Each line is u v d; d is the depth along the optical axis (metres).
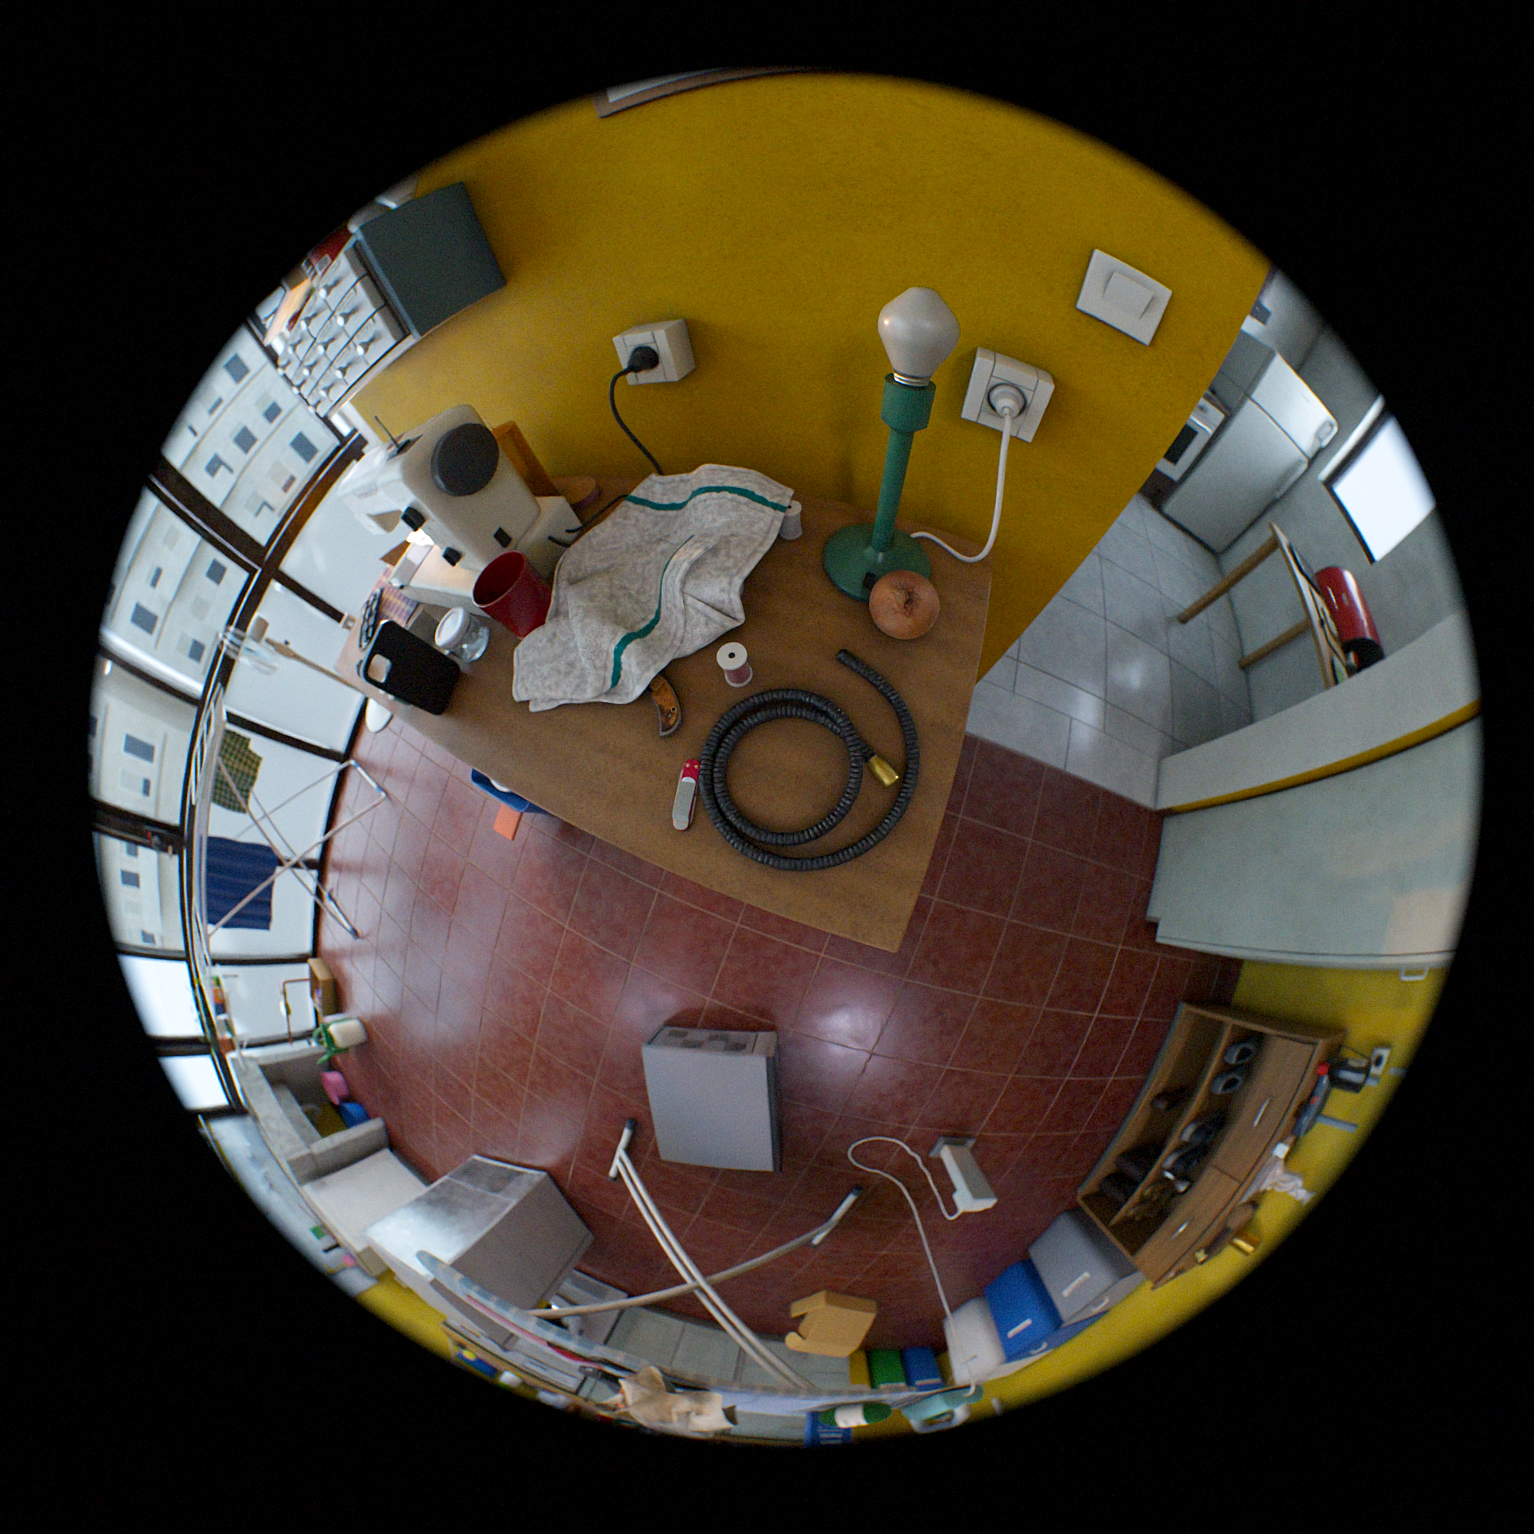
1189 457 0.967
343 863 1.176
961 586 0.445
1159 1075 0.731
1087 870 1.045
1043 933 1.009
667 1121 0.783
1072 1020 0.920
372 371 0.155
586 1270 0.607
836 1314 0.459
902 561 0.431
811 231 0.145
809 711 0.401
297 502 0.557
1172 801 0.980
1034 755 1.146
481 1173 0.682
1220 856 0.721
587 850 1.149
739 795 0.398
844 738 0.395
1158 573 1.315
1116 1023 0.890
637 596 0.447
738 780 0.402
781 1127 0.838
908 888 0.367
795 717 0.407
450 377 0.324
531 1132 0.879
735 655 0.385
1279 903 0.433
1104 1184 0.579
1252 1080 0.397
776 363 0.330
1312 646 0.663
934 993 0.994
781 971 1.039
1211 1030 0.733
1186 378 0.122
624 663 0.399
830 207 0.111
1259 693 1.059
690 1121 0.784
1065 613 1.267
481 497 0.321
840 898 0.369
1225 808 0.750
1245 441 0.602
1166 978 0.903
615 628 0.390
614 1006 1.025
